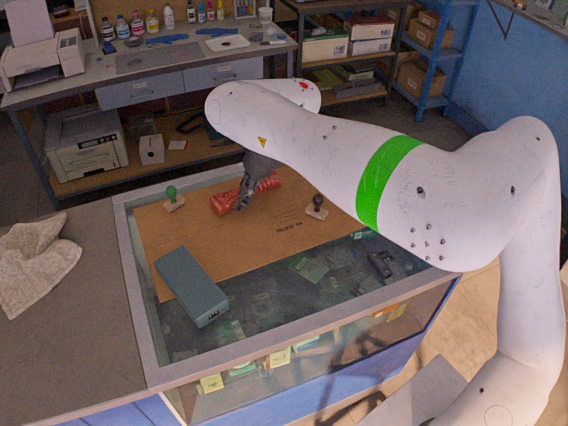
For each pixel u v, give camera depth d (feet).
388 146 1.464
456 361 5.465
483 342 5.670
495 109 8.503
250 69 6.630
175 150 7.613
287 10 13.452
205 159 7.585
